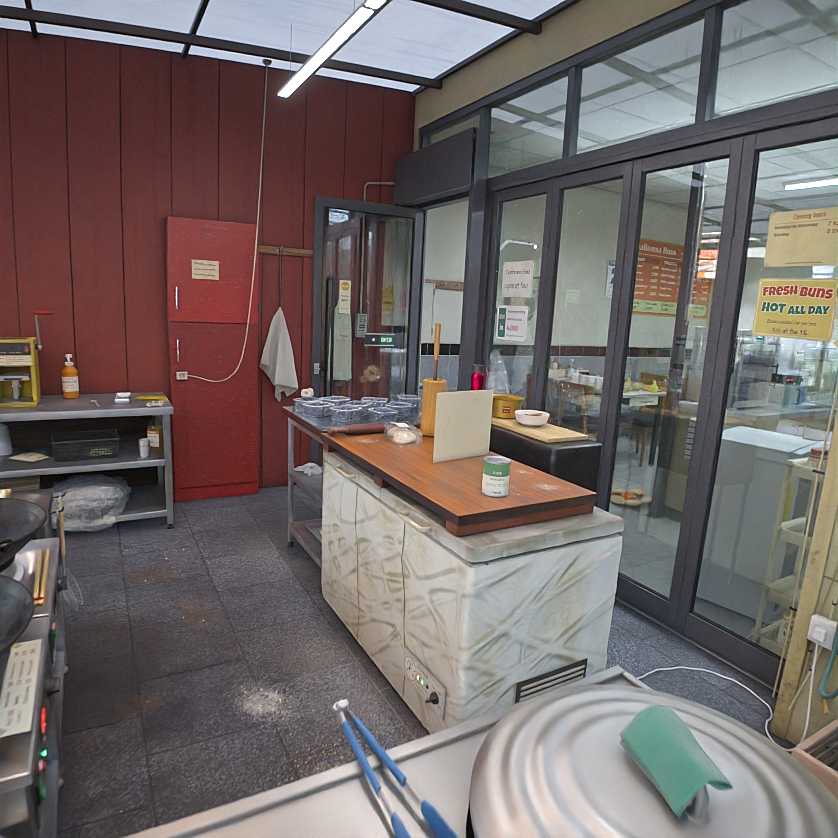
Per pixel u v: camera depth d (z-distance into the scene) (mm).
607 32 2720
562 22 2974
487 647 1678
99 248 3537
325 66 3613
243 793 1626
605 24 2726
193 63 3582
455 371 5610
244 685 2105
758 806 635
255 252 3721
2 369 3227
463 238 5377
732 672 2316
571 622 1843
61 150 3334
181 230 3632
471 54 3624
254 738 1845
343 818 720
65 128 3321
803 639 1861
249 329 3964
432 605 1783
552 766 698
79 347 3590
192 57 3572
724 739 751
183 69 3561
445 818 728
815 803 650
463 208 5316
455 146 3641
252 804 722
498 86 3476
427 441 2516
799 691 1874
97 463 3258
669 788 627
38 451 3430
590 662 1926
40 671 1292
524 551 1677
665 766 644
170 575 2913
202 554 3178
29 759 1036
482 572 1613
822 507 1797
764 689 2208
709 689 2202
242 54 3595
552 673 1835
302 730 1896
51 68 3224
